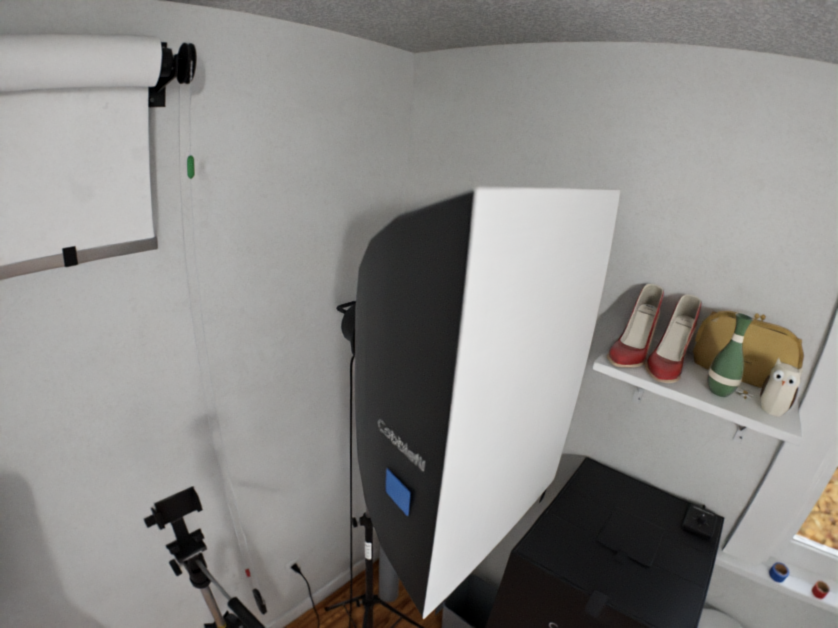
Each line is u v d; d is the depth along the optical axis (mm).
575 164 997
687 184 828
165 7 678
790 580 747
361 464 768
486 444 577
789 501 750
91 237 669
